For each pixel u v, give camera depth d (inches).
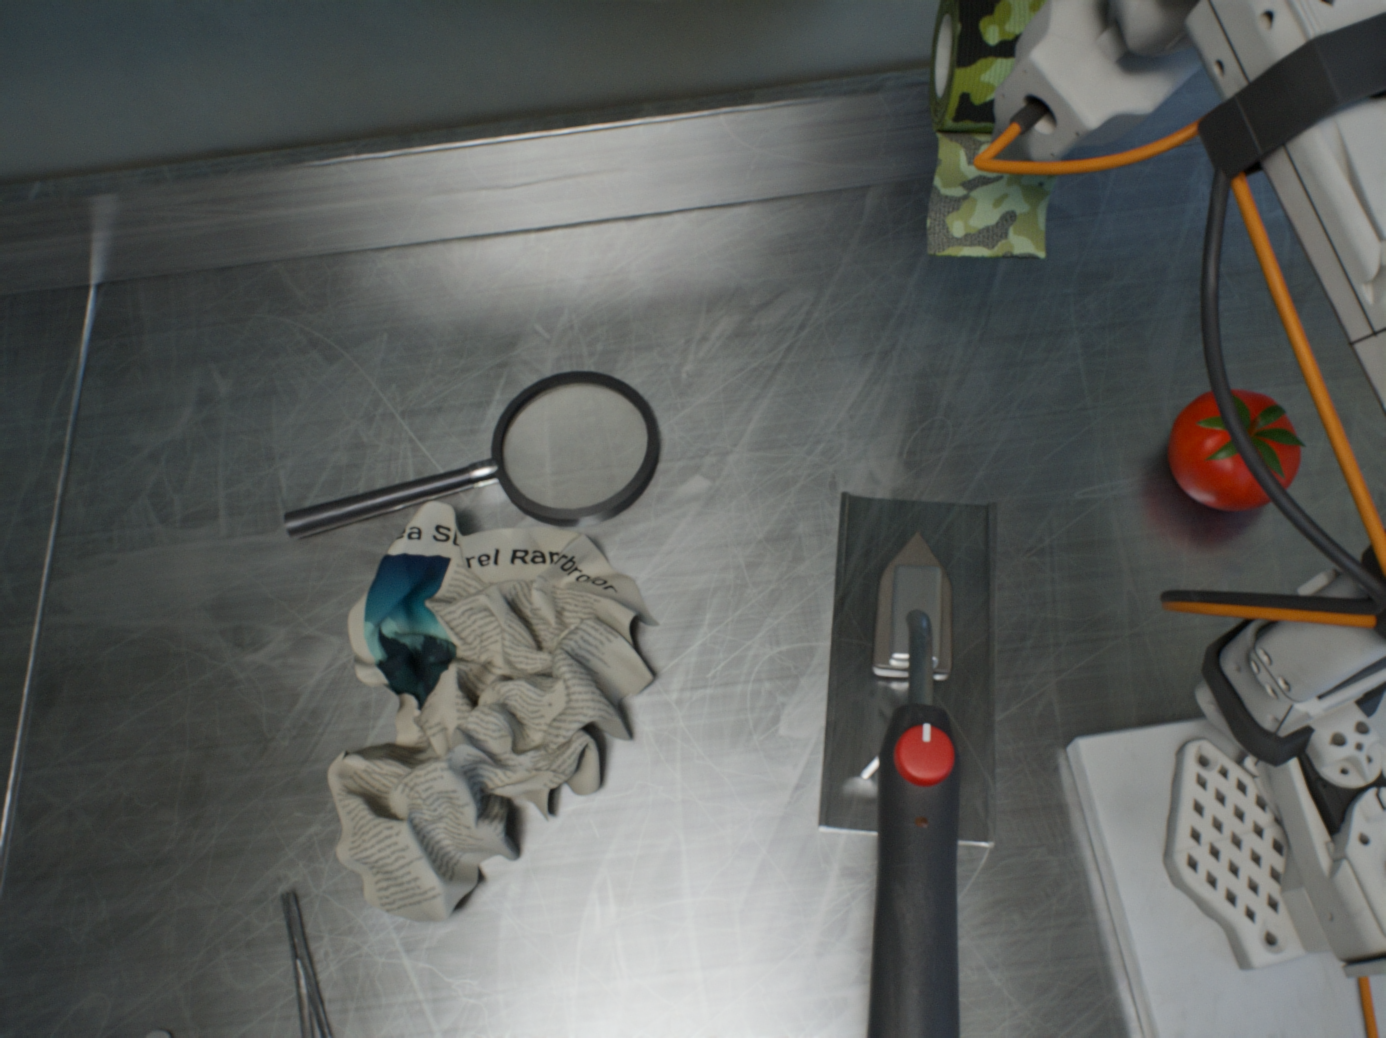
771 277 23.78
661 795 19.39
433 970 18.45
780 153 23.37
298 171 22.45
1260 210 23.66
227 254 24.43
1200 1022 16.74
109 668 21.07
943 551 20.58
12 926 19.21
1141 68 13.52
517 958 18.44
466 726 18.76
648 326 23.47
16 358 24.23
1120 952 17.85
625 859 18.98
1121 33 13.30
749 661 20.28
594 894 18.78
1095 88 13.45
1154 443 21.55
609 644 19.49
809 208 24.48
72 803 20.04
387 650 20.23
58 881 19.48
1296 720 14.90
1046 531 20.95
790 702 19.92
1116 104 13.48
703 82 22.62
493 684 19.33
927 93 22.28
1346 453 11.18
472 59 21.52
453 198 23.59
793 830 18.99
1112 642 19.97
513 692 19.16
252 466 22.70
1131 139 24.07
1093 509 21.07
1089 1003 17.58
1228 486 19.65
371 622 20.15
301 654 20.93
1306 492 20.92
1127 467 21.38
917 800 15.81
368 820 18.27
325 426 22.98
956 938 15.14
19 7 19.54
